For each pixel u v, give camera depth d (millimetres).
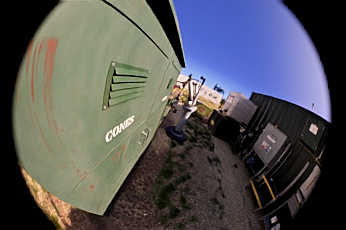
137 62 239
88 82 118
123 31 121
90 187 189
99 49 102
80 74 93
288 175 574
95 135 192
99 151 228
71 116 103
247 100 2714
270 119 1970
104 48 111
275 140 1274
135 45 185
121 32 119
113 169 381
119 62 172
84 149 156
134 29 142
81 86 106
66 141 97
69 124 101
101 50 107
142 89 353
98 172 240
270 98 2129
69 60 59
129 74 220
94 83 134
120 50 151
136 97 350
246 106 2793
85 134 153
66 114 90
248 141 2769
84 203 135
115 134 304
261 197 755
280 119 1516
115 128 290
